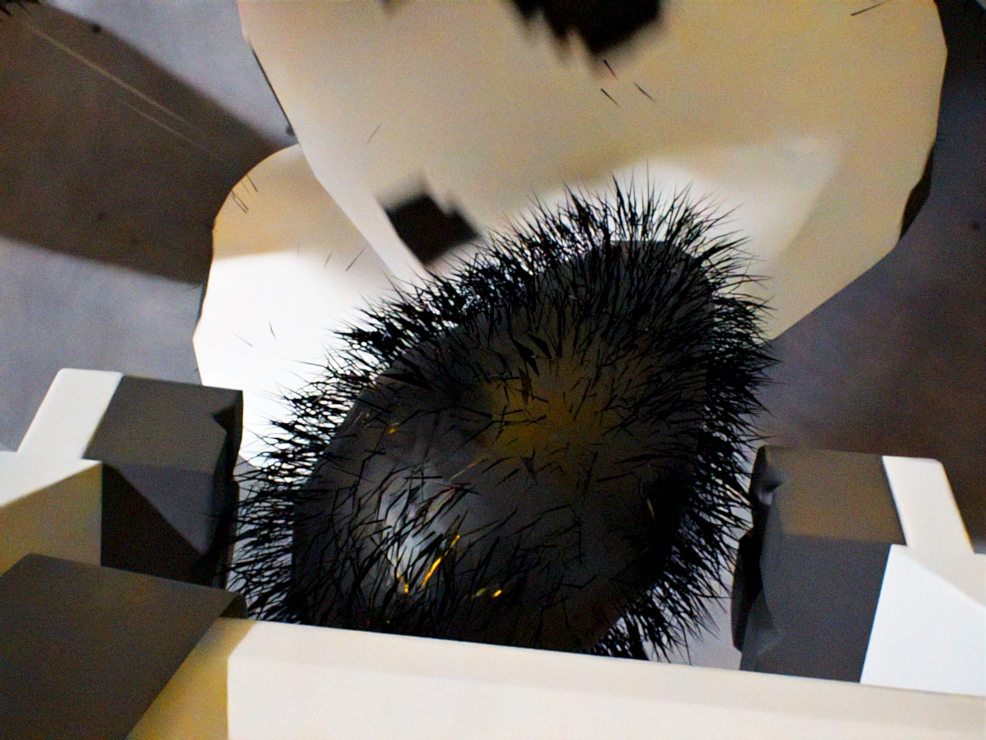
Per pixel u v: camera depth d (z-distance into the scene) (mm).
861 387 301
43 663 105
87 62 307
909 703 115
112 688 103
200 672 109
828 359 300
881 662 151
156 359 322
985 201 288
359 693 109
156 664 107
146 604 114
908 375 299
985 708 115
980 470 301
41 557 118
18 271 321
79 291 320
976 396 298
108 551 151
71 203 315
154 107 307
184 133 308
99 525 149
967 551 148
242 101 304
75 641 108
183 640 110
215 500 151
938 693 117
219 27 301
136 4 302
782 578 150
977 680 141
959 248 291
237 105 304
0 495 140
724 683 115
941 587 144
